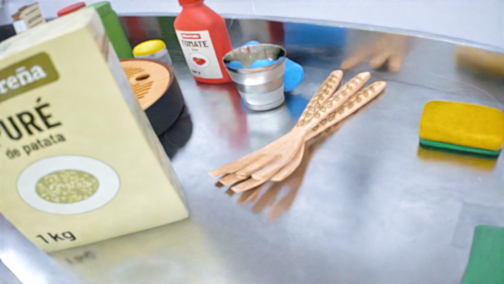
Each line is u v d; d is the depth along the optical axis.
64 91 0.297
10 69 0.268
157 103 0.558
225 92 0.654
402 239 0.371
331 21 0.597
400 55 0.560
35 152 0.327
